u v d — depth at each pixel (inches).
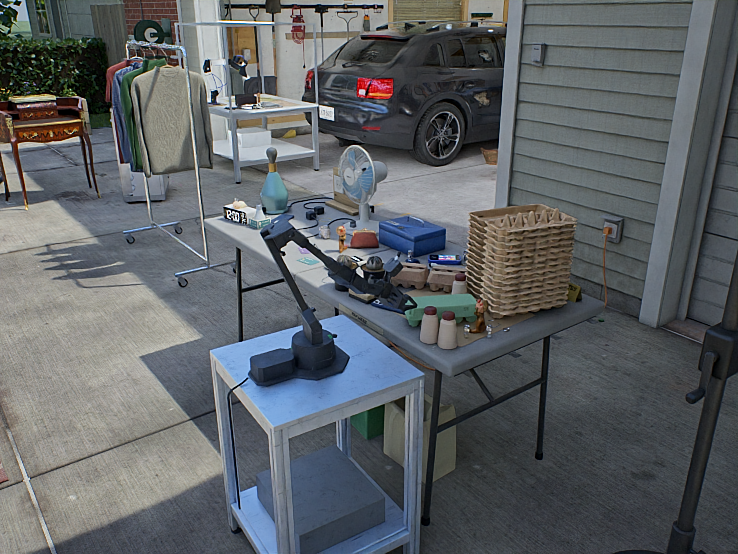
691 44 126.44
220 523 91.48
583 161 153.75
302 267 102.84
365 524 81.67
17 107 235.08
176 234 209.78
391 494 96.84
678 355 135.57
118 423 113.72
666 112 134.83
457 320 83.78
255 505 86.42
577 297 91.52
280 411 67.64
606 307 157.49
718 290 143.86
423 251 107.39
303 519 78.53
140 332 145.87
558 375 128.24
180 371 130.04
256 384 72.32
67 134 237.86
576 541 88.24
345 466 87.61
